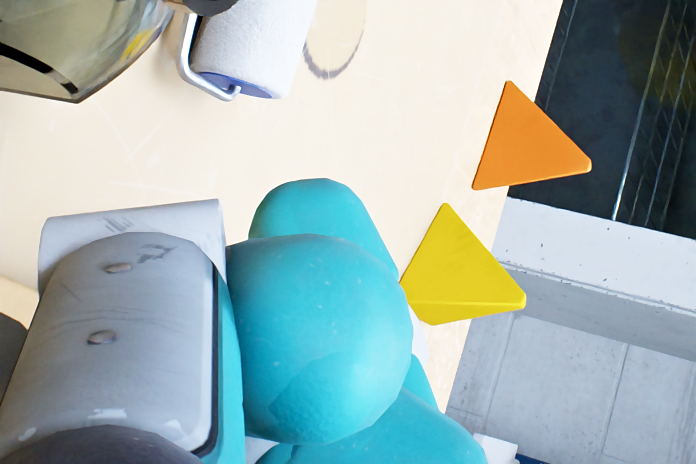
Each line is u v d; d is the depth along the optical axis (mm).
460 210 587
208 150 357
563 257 1798
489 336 2386
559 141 604
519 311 2331
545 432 2290
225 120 363
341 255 119
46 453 75
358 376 114
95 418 81
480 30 563
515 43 619
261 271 117
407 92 493
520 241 1826
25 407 84
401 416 139
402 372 120
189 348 94
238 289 117
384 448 136
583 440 2265
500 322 2389
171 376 88
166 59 328
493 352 2372
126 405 82
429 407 144
